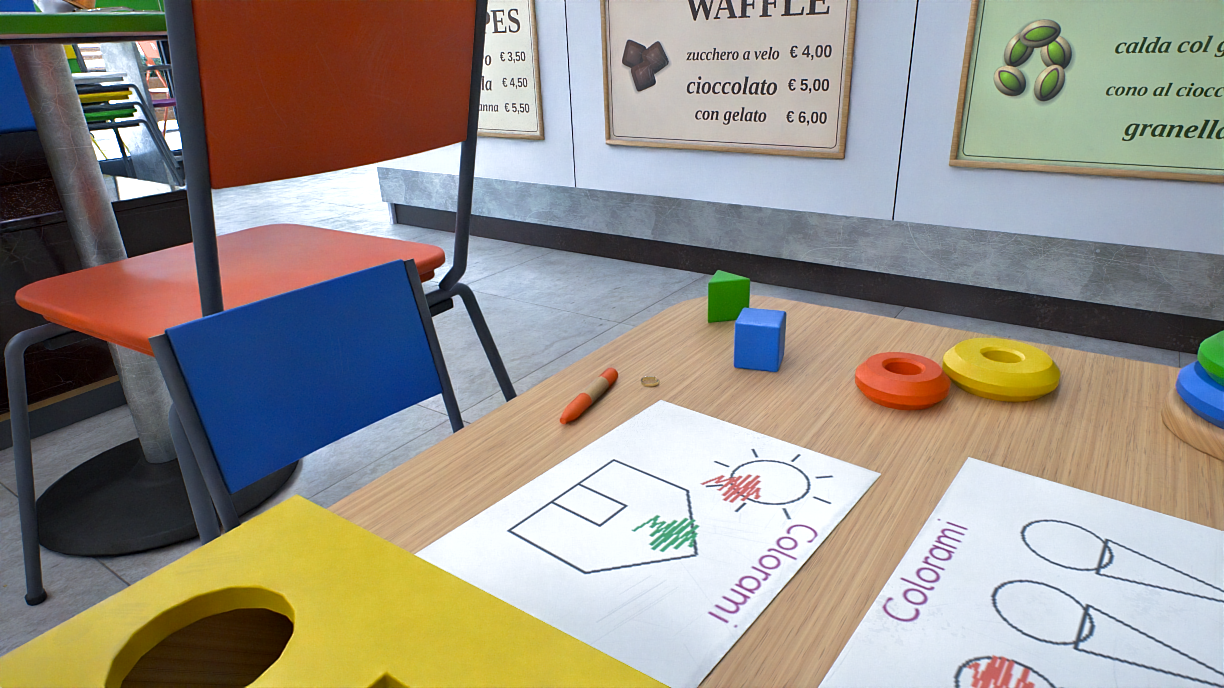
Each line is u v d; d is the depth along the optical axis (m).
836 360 0.534
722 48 1.968
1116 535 0.343
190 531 1.137
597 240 2.493
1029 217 1.694
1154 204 1.553
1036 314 1.794
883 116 1.800
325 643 0.174
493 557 0.344
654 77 2.112
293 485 1.276
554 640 0.173
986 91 1.654
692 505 0.376
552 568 0.335
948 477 0.393
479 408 1.517
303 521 0.219
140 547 1.108
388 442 1.402
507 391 1.060
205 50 0.564
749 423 0.454
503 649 0.171
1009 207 1.711
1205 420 0.411
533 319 1.981
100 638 0.178
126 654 0.177
